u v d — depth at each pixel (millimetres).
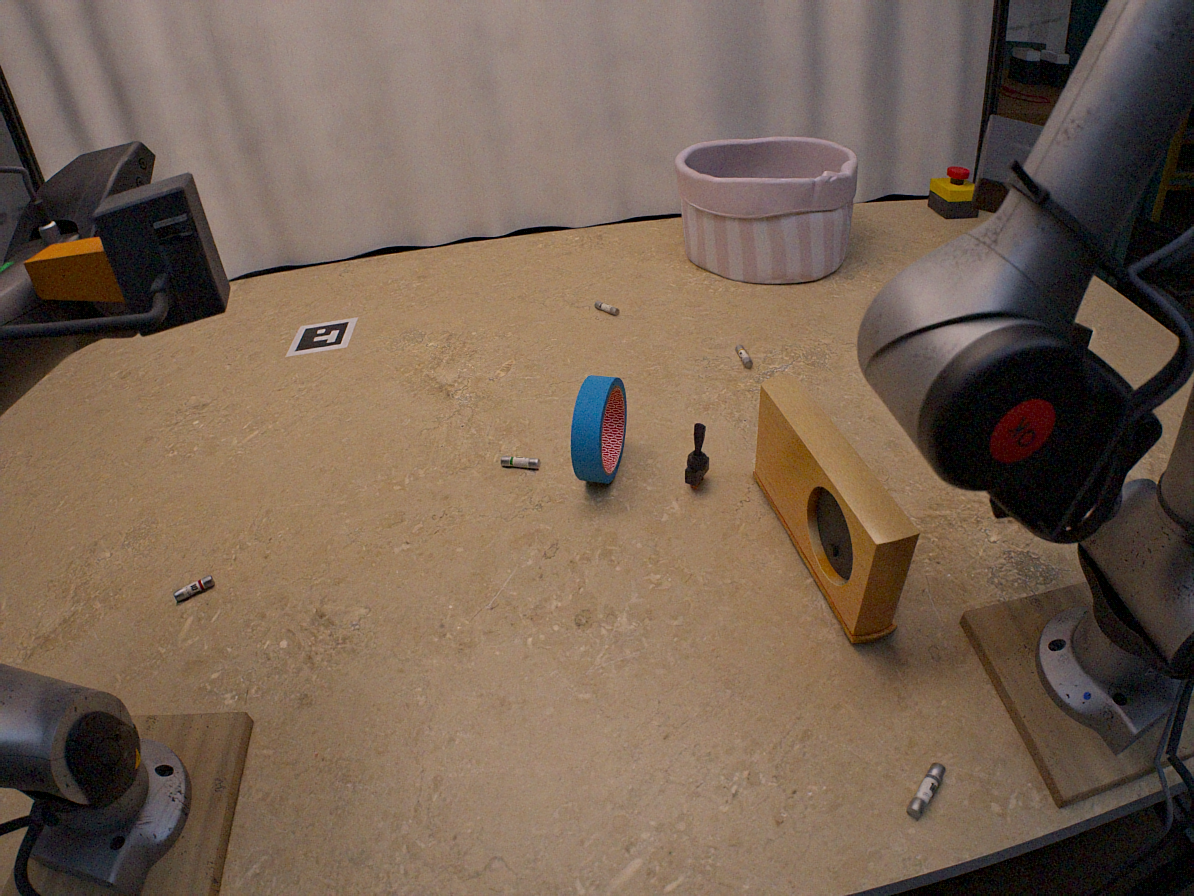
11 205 1470
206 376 890
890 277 956
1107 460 233
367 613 550
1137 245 1907
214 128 1024
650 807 408
